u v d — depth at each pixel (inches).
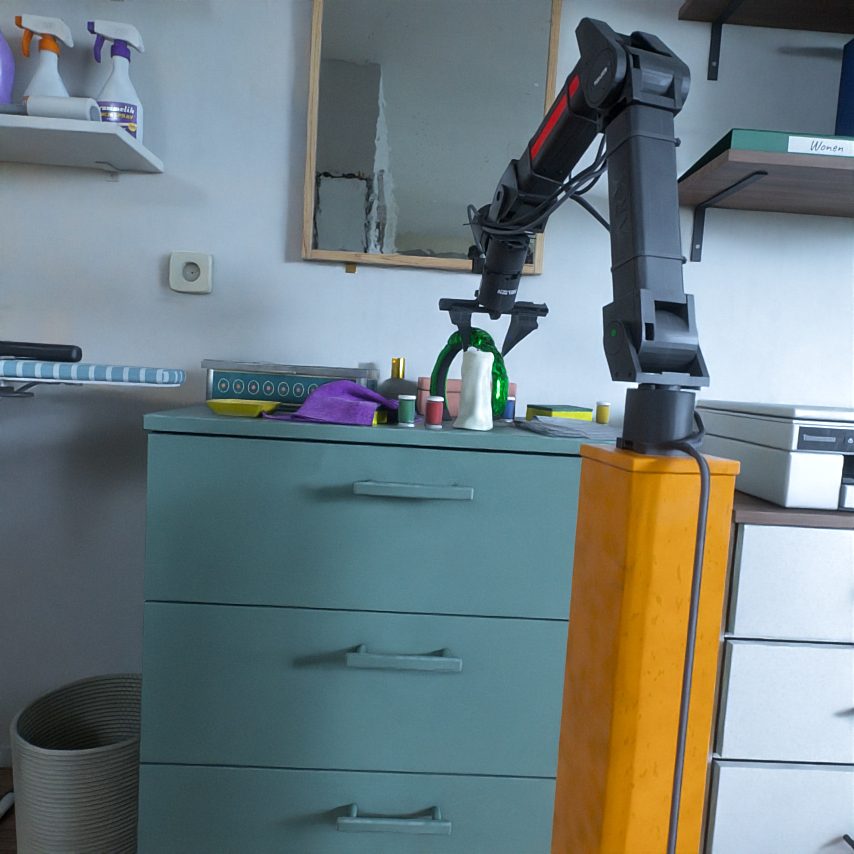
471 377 36.27
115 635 52.55
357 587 35.48
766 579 38.70
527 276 51.38
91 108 42.74
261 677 35.70
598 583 23.23
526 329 38.55
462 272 51.18
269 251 50.54
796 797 39.89
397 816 36.61
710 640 22.41
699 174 44.70
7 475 51.23
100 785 40.70
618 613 21.74
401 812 36.60
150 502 34.72
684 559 21.92
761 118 51.02
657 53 26.59
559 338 51.86
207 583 35.18
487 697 36.23
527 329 38.56
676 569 21.89
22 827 41.30
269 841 36.47
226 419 34.30
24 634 52.29
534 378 52.05
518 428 39.76
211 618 35.34
